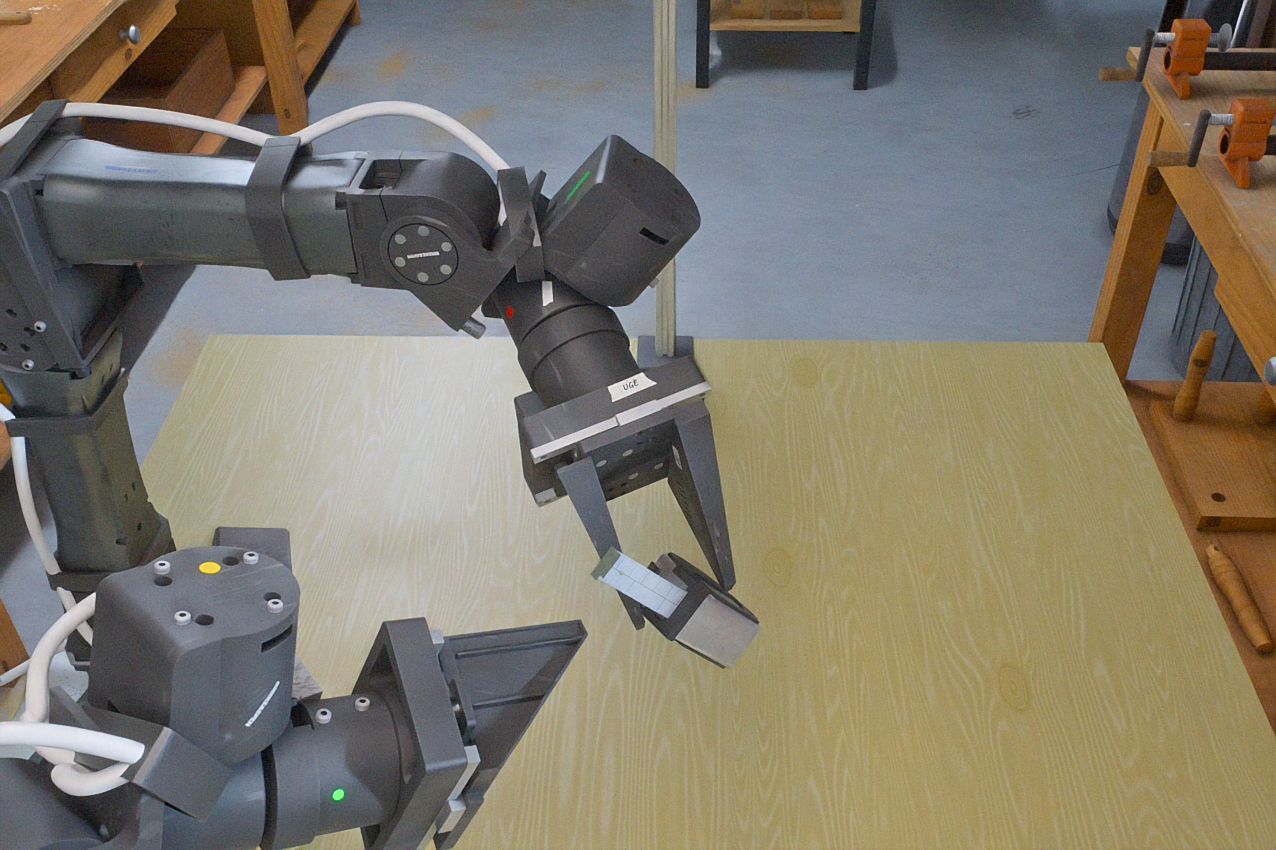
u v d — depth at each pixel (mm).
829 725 964
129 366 2734
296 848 886
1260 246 1503
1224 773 926
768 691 990
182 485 1189
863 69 3752
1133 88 3783
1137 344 2754
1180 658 1011
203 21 3544
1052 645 1023
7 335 706
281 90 3349
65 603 852
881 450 1217
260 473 1201
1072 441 1224
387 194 641
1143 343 2757
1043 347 1347
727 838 888
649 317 2858
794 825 896
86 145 688
